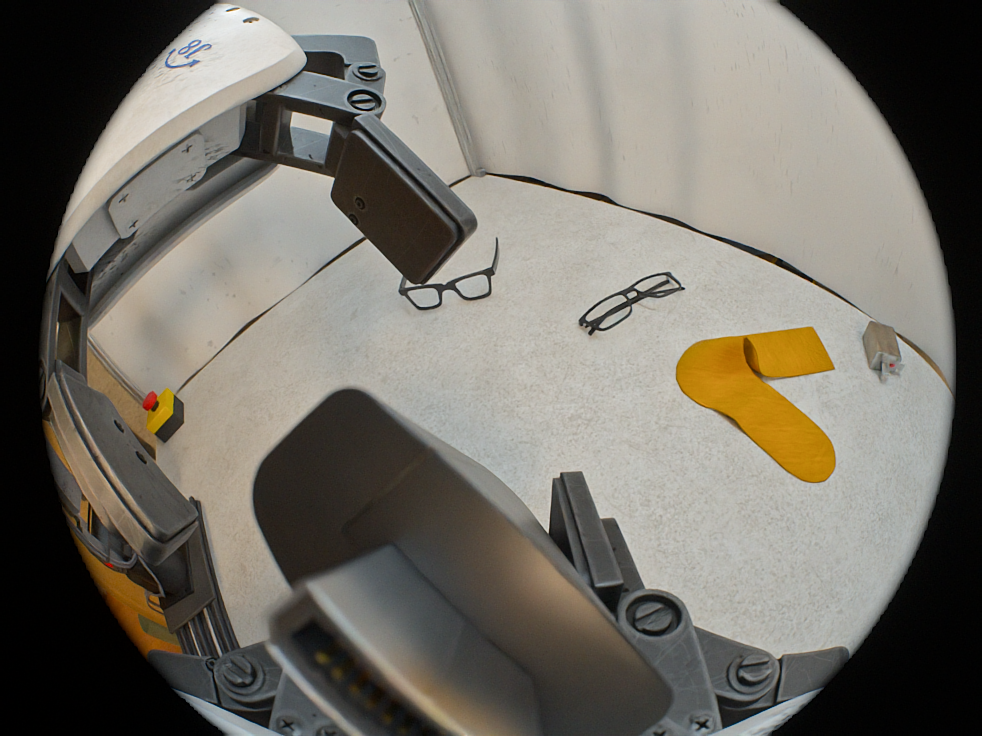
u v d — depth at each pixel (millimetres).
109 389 664
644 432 336
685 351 374
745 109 323
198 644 251
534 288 509
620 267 494
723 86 320
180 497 60
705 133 388
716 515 267
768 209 397
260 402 515
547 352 430
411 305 559
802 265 396
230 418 513
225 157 86
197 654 253
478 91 662
